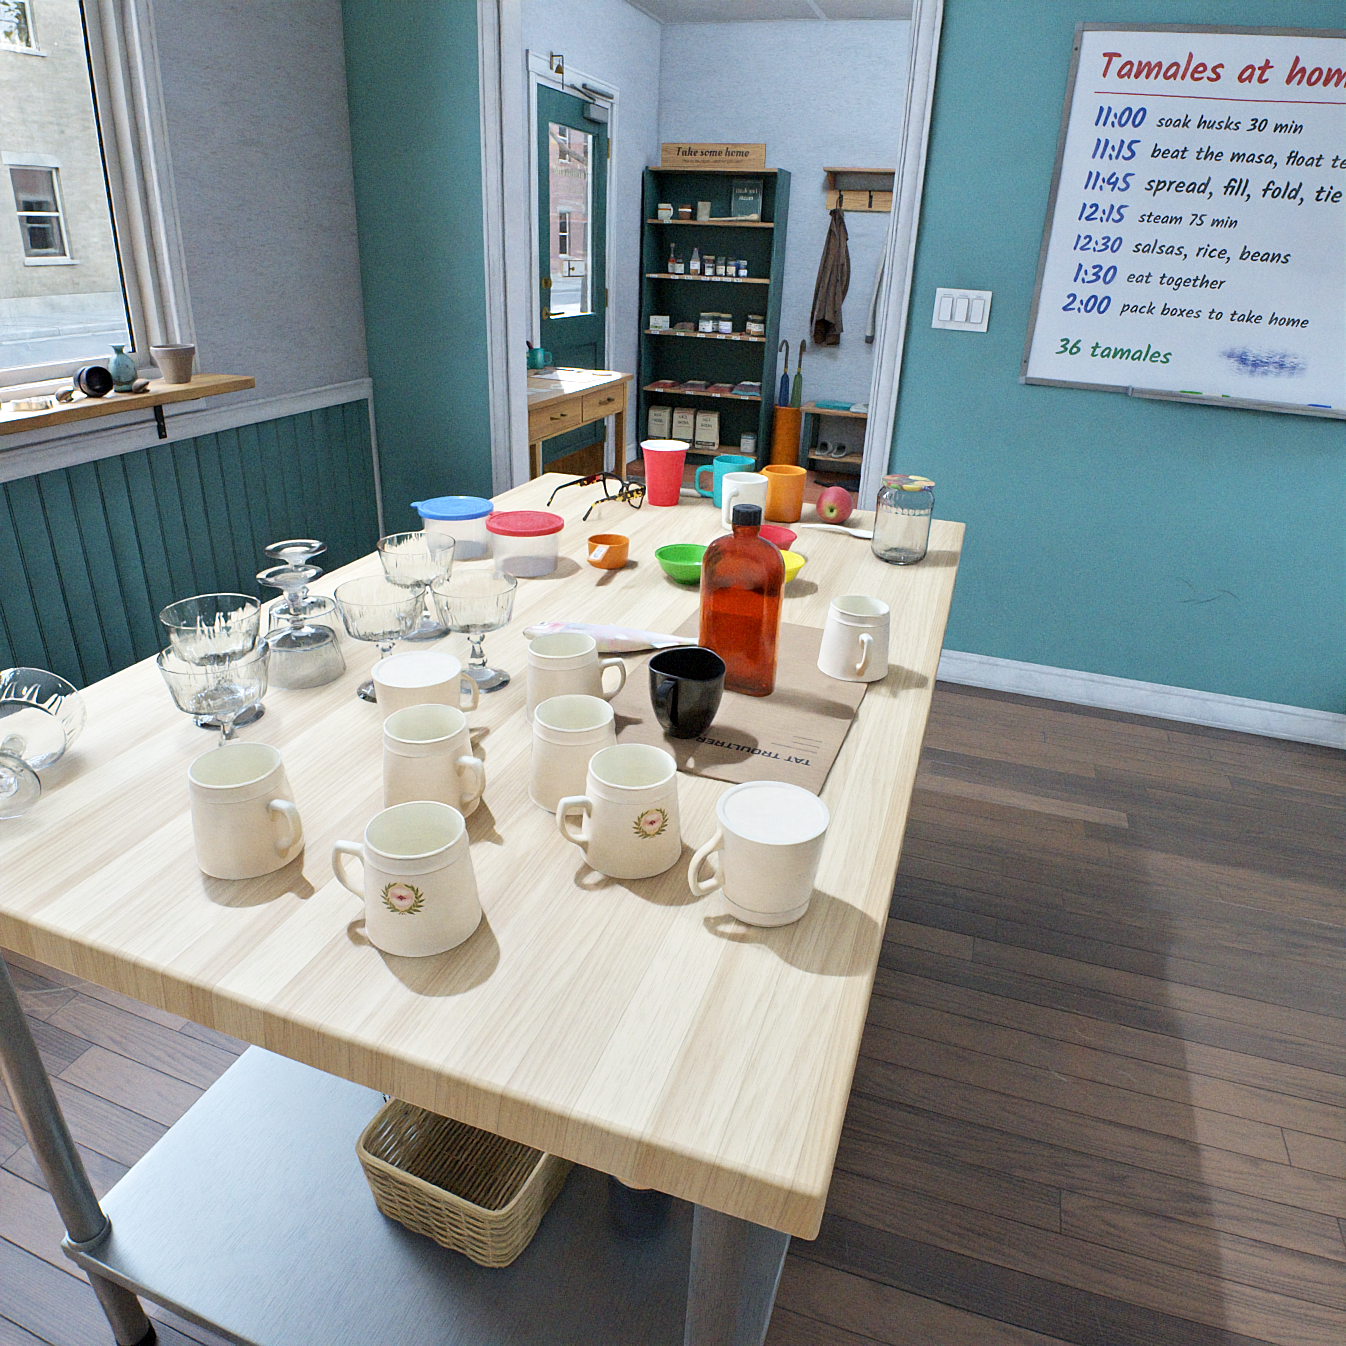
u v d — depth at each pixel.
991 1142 1.502
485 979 0.636
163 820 0.790
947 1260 1.314
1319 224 2.328
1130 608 2.886
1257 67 2.242
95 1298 1.202
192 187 2.553
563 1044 0.587
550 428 3.773
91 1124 1.454
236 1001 0.610
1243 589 2.752
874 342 5.741
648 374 6.100
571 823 0.813
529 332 4.588
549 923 0.692
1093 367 2.647
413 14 2.892
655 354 6.159
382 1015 0.602
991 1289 1.274
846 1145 1.491
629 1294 1.020
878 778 0.902
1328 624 2.707
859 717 1.019
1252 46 2.228
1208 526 2.718
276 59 2.745
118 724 0.940
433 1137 1.197
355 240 3.252
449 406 3.404
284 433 3.082
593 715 0.865
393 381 3.441
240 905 0.694
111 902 0.689
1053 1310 1.247
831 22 5.128
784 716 1.008
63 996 1.703
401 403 3.466
